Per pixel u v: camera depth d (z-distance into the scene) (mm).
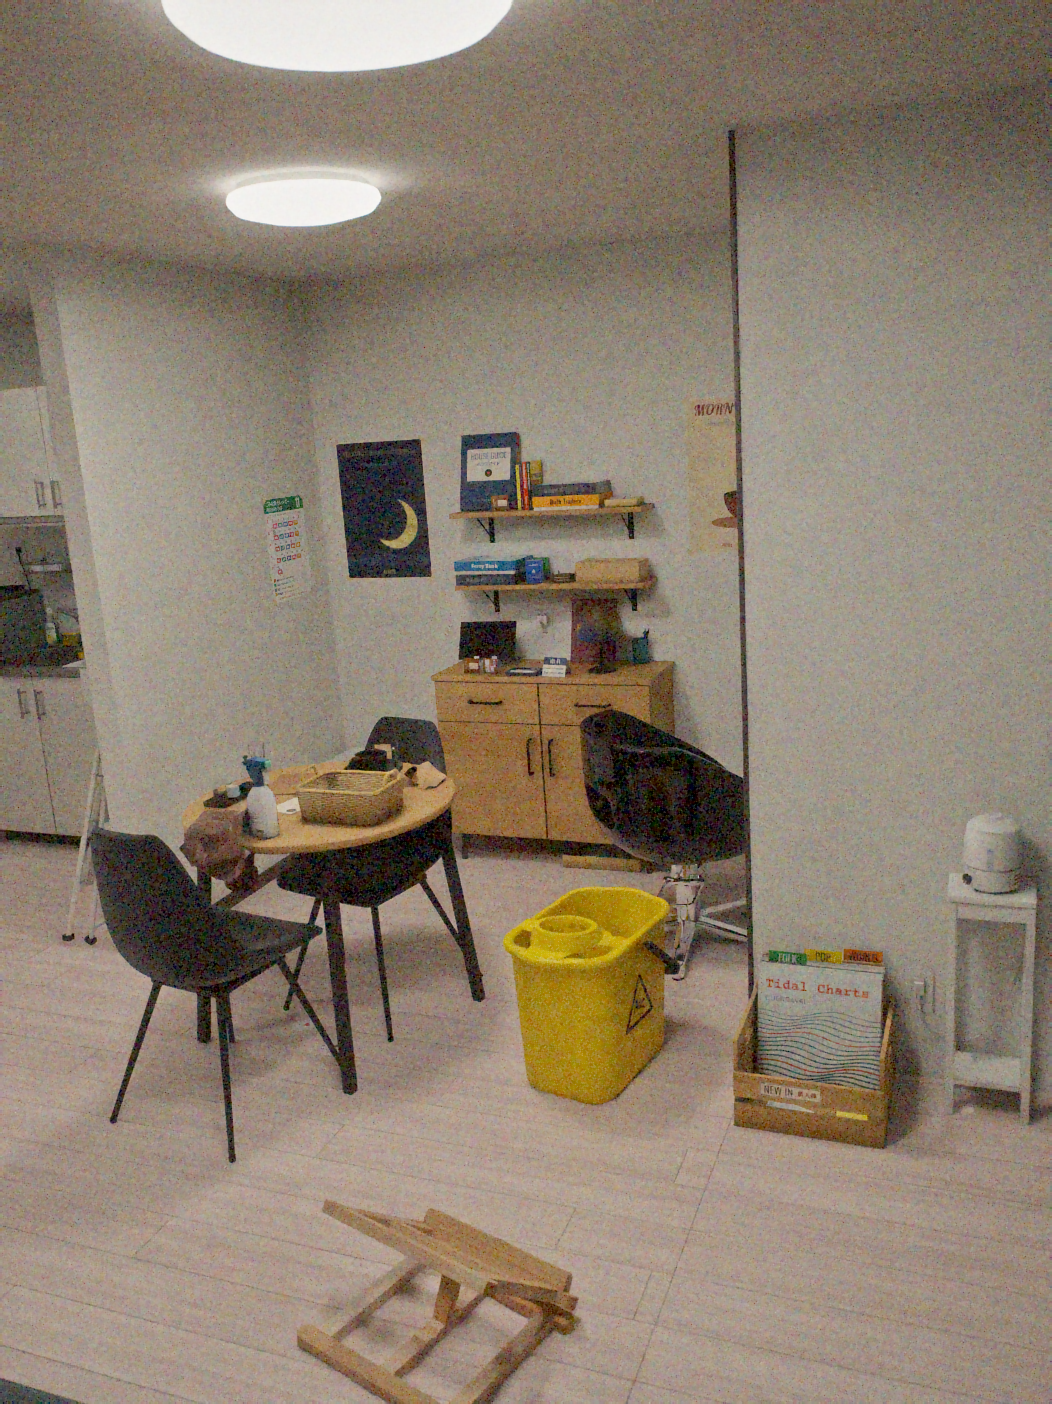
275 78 2149
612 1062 3099
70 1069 3477
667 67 2242
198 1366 2322
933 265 2689
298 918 4464
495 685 4665
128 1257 2650
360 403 4984
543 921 3156
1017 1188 2682
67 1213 2817
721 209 3855
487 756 4753
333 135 2582
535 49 2082
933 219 2667
